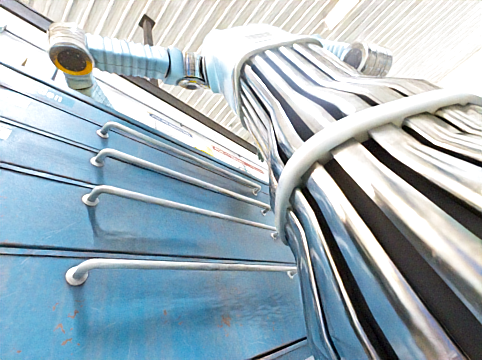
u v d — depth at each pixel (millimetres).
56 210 303
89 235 311
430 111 232
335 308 178
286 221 317
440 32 6321
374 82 298
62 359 218
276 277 556
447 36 6497
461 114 222
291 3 4604
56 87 453
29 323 219
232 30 661
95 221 330
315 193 225
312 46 456
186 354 298
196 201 531
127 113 1594
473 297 119
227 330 365
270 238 664
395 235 175
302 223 250
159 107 2006
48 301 238
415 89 258
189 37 4470
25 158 319
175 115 2131
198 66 692
